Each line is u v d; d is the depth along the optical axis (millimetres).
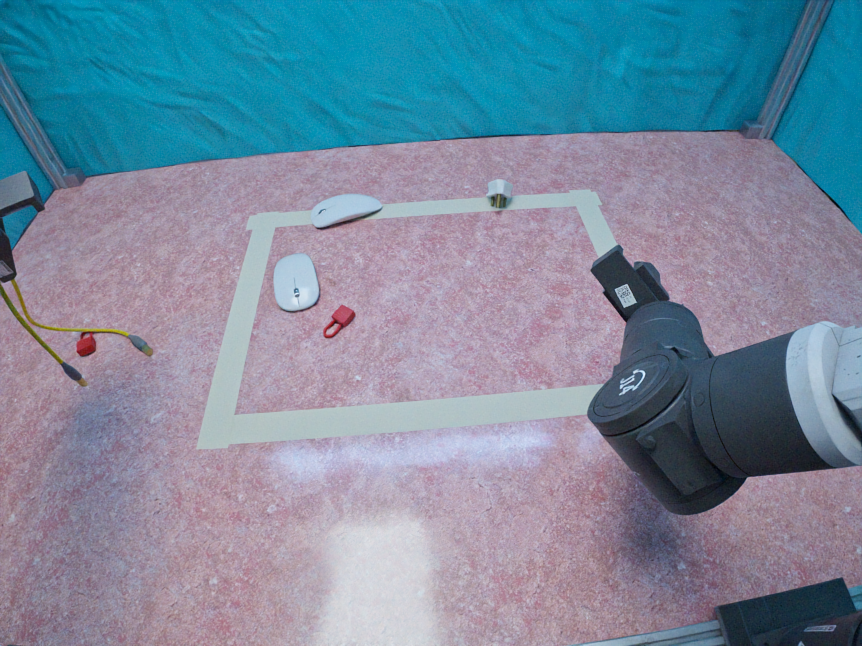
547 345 559
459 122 842
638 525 424
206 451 487
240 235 710
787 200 730
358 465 473
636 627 369
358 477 465
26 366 565
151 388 539
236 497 454
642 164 799
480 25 715
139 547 423
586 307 595
